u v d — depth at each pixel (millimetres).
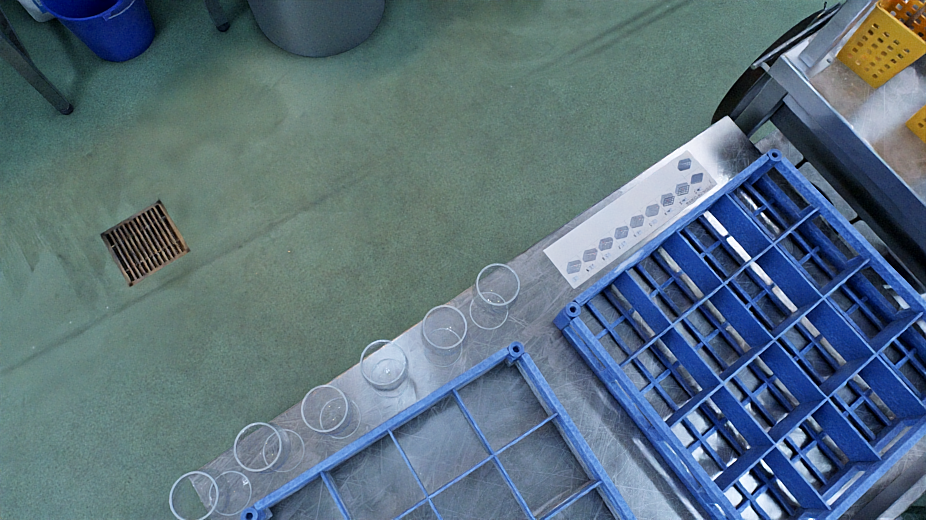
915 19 1078
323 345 1863
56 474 1738
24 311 1870
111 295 1892
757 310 1168
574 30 2215
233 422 1792
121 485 1734
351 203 1999
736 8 2261
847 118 1101
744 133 1341
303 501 1061
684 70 2177
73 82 2104
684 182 1254
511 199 2017
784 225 1220
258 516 970
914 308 1104
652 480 1085
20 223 1952
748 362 1059
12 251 1924
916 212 1077
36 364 1825
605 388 1130
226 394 1814
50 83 1953
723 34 2226
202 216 1974
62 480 1734
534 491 1075
